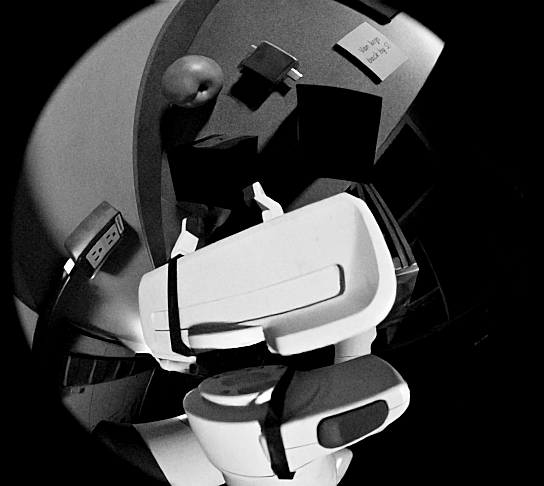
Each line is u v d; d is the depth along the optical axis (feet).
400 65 0.229
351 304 0.203
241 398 0.169
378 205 1.564
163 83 0.324
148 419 2.349
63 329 0.241
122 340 0.964
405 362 5.289
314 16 0.171
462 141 1.088
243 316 0.270
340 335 0.178
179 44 0.265
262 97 0.537
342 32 0.213
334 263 0.248
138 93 0.351
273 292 0.270
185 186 0.616
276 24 0.243
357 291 0.212
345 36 0.220
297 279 0.266
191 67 0.302
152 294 0.359
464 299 1.875
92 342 0.508
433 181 2.533
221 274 0.308
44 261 0.175
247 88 0.513
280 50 0.313
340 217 0.271
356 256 0.235
